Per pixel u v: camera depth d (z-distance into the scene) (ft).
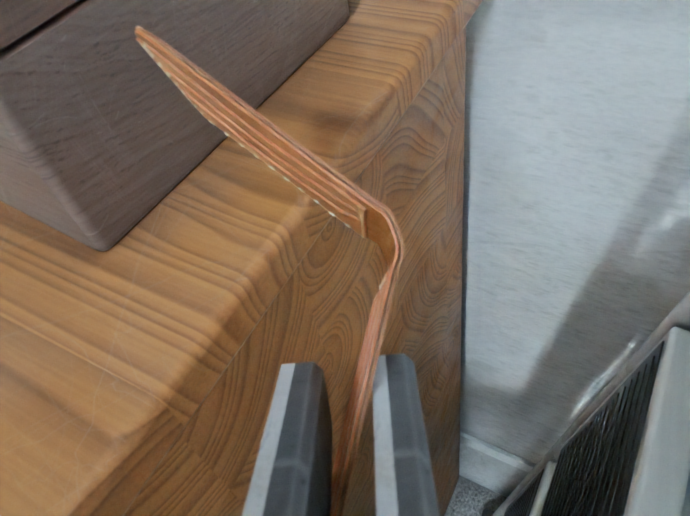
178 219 0.705
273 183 0.721
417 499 0.278
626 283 1.549
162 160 0.706
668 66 1.078
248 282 0.634
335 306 0.960
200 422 0.698
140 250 0.681
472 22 1.203
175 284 0.639
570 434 1.773
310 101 0.819
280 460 0.317
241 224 0.684
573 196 1.415
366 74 0.841
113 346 0.598
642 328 1.651
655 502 0.965
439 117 1.146
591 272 1.582
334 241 0.883
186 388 0.583
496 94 1.305
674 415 1.050
